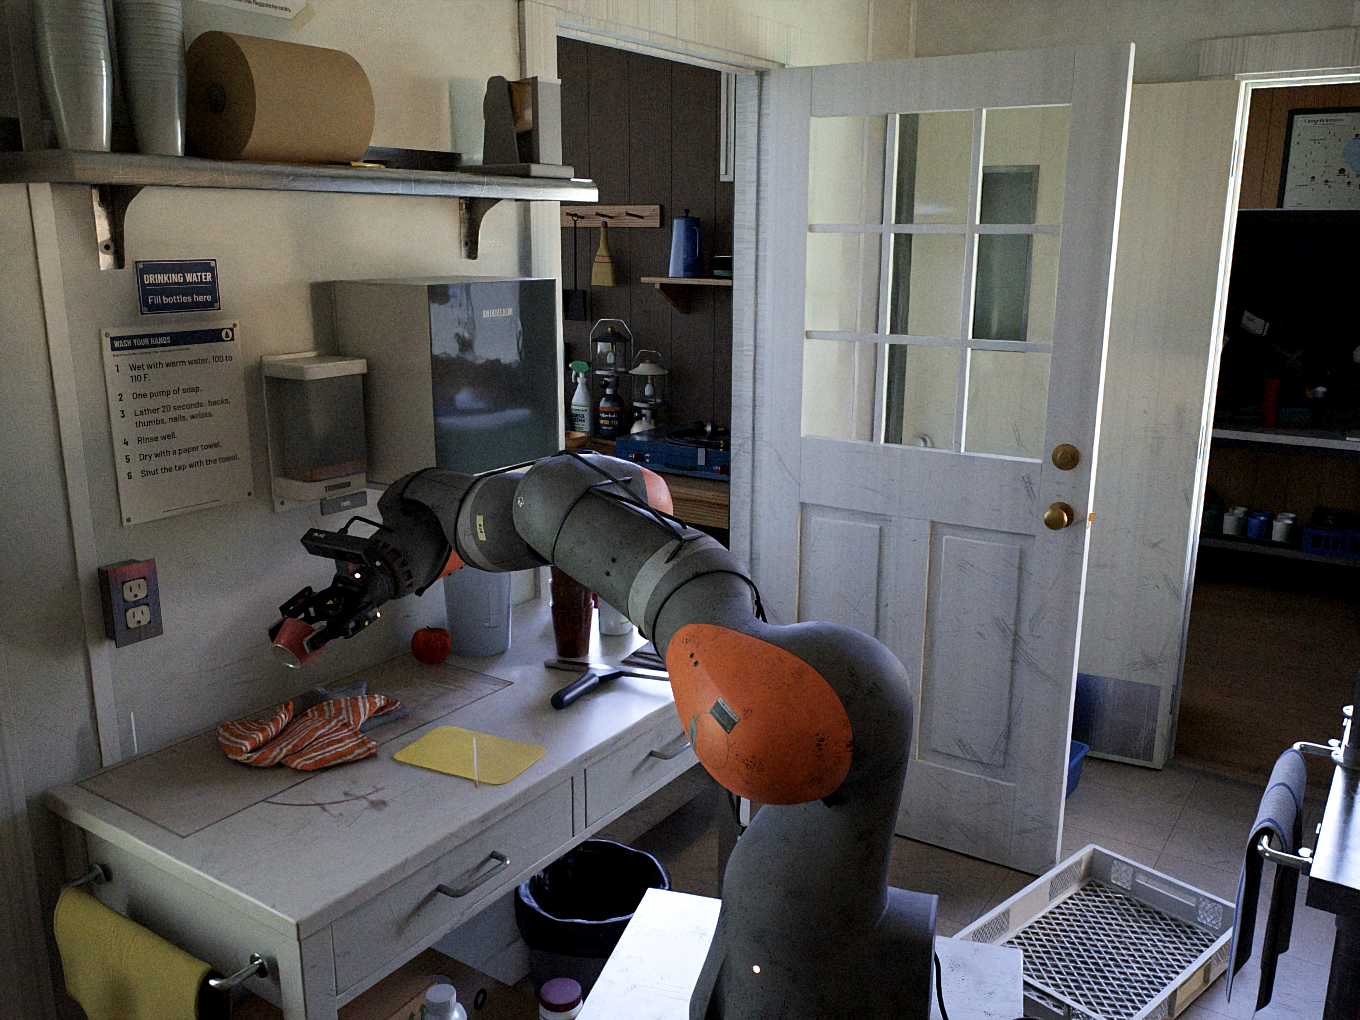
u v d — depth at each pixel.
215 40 1.508
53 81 1.360
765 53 2.815
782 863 1.136
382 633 2.045
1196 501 3.367
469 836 1.491
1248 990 2.486
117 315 1.560
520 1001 2.061
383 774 1.611
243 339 1.728
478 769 1.622
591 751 1.694
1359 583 5.351
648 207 4.177
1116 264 3.234
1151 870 2.785
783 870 1.131
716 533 4.317
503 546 1.500
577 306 4.395
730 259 3.825
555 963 2.081
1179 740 3.706
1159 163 3.132
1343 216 3.860
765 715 1.040
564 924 2.030
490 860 1.563
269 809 1.512
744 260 3.063
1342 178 5.080
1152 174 3.145
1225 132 3.047
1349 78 2.965
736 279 3.088
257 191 1.713
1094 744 3.555
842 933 1.117
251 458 1.769
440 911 1.492
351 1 1.807
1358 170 5.040
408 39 1.911
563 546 1.308
